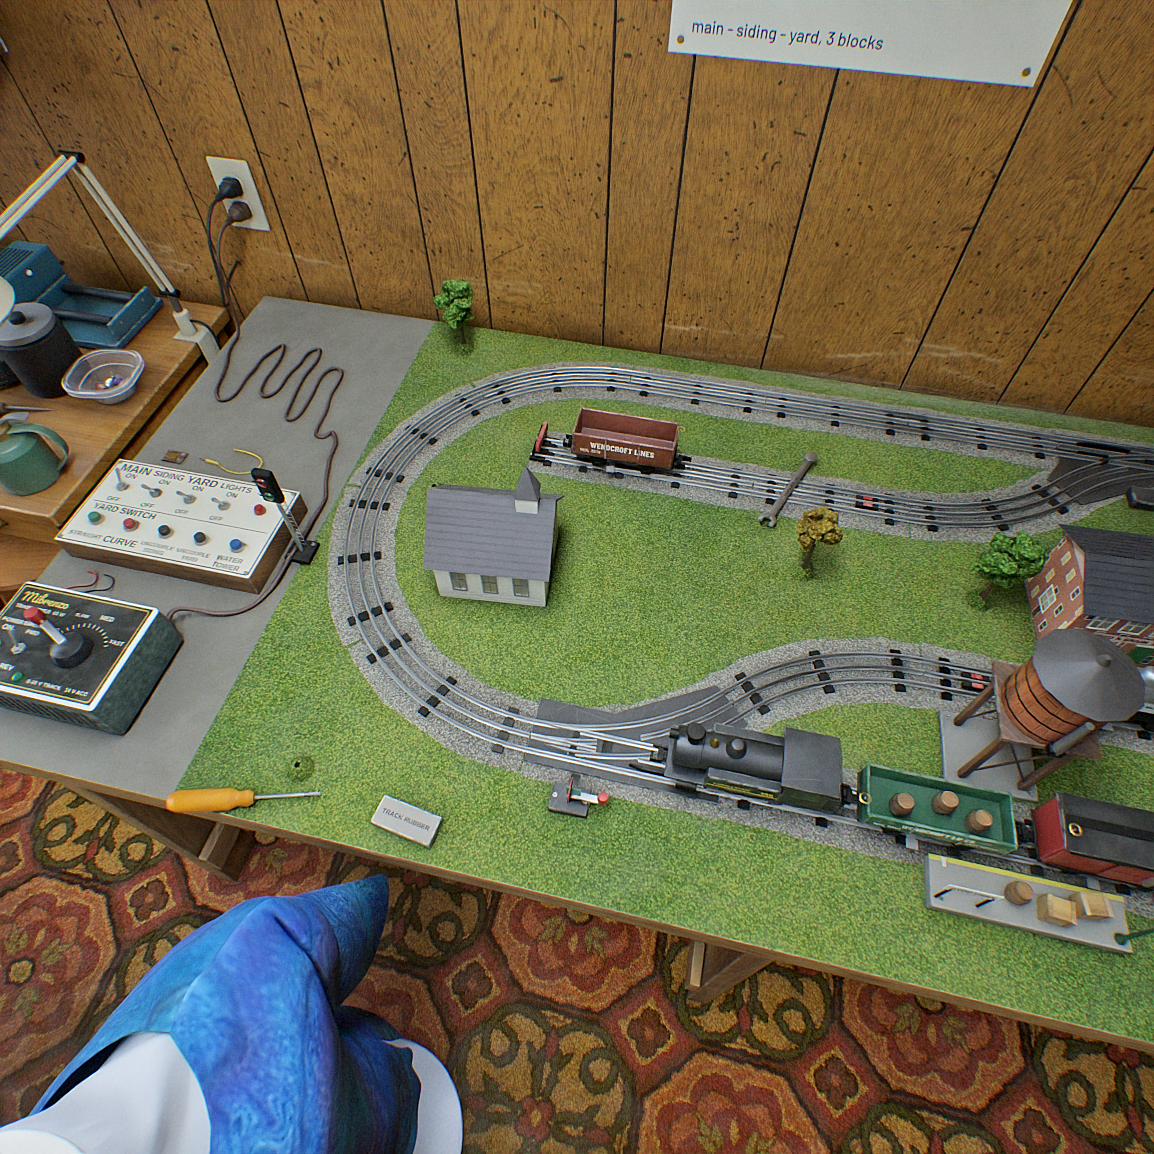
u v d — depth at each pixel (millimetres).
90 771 822
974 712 822
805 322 1160
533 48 936
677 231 1087
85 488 1141
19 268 1276
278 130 1100
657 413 1165
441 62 974
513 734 849
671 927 744
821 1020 1370
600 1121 1281
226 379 1206
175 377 1289
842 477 1088
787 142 958
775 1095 1304
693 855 773
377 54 983
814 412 1167
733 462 1104
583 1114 1286
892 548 1011
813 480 1083
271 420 1151
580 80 954
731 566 992
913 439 1134
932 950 722
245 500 1002
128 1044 575
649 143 997
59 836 1556
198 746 839
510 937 1449
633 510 1048
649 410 1169
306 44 993
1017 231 982
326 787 813
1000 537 890
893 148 936
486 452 1113
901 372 1193
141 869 1518
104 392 1172
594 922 1465
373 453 1110
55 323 1189
